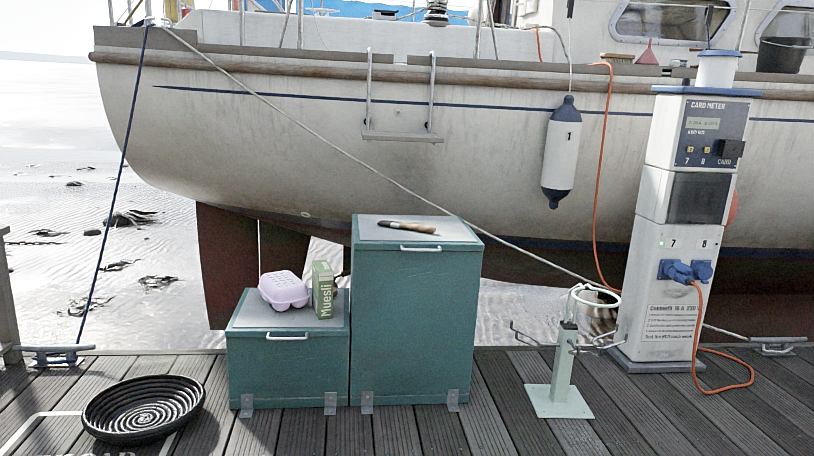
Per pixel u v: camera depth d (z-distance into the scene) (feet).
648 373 6.855
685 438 5.585
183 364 6.460
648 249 6.577
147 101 8.116
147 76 7.942
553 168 7.542
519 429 5.579
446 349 5.751
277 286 5.767
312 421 5.526
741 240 9.132
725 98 6.030
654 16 8.859
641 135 7.862
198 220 11.825
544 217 8.704
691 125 6.066
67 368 6.243
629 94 7.637
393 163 8.182
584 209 8.551
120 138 8.692
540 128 7.804
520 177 8.211
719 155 6.159
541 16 9.079
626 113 7.722
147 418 5.339
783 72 8.004
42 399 5.643
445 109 7.729
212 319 12.521
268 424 5.437
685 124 6.056
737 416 6.021
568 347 5.842
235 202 9.739
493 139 7.898
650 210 6.550
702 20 8.965
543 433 5.535
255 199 9.379
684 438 5.584
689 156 6.173
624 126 7.794
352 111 7.786
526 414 5.843
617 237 9.046
